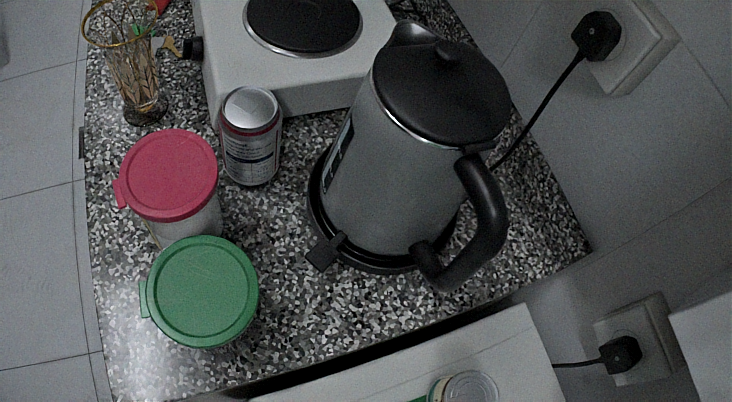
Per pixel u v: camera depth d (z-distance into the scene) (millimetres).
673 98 341
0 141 1338
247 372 401
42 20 1647
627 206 423
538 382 512
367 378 478
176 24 592
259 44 501
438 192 358
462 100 318
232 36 500
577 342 542
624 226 431
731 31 266
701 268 348
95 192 450
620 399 471
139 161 353
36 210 1263
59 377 1049
